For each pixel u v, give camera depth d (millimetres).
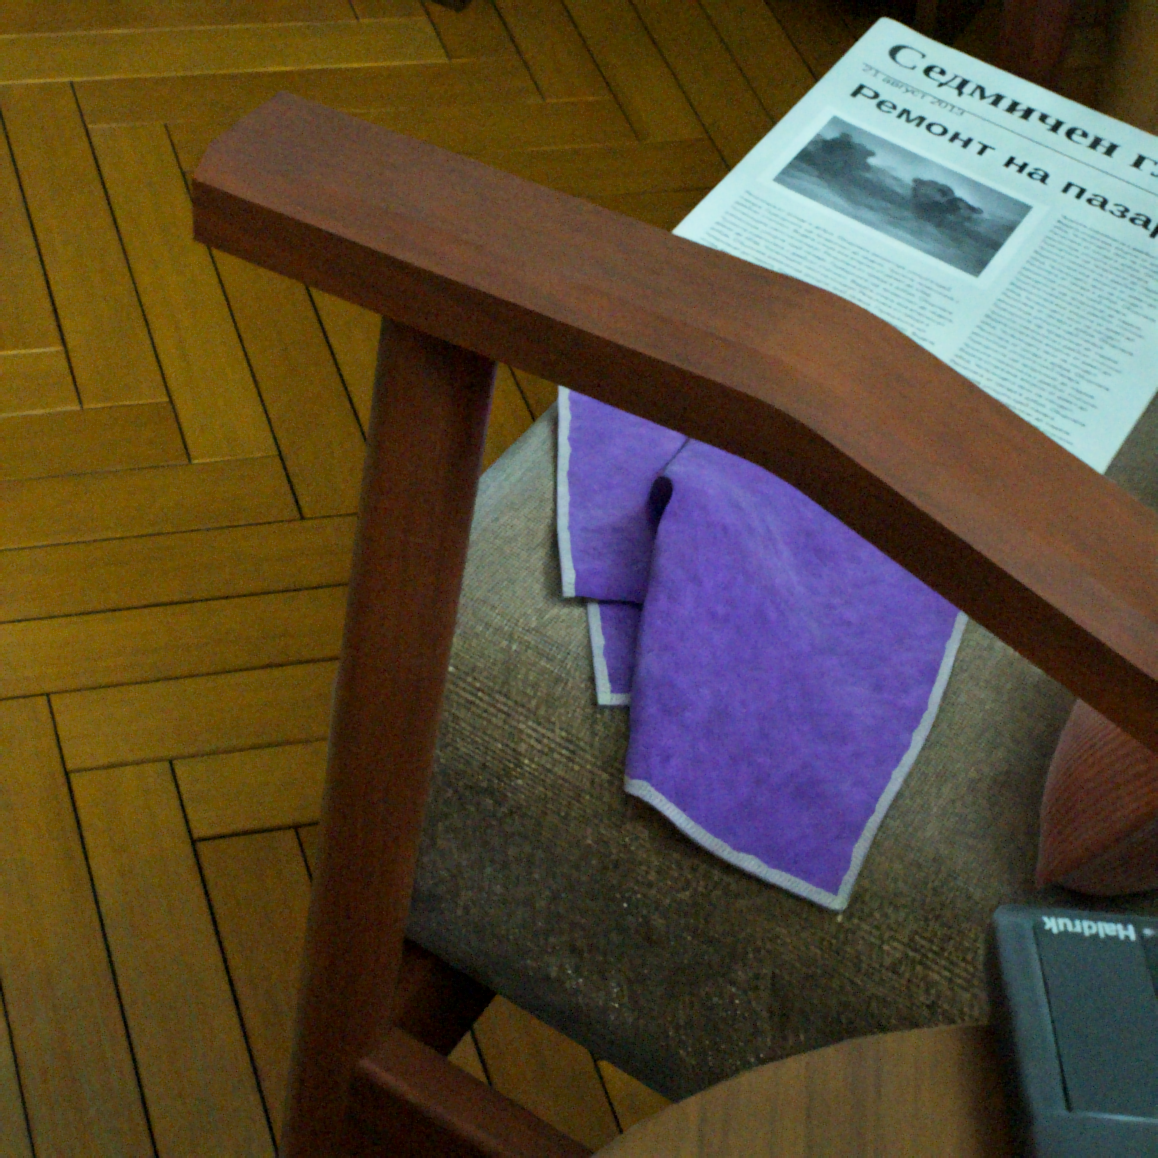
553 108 2265
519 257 879
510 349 878
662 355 851
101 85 2195
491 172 919
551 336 868
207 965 1549
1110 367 1225
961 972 967
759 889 993
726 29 2399
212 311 1997
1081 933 726
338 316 2014
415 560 948
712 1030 1016
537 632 1048
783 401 835
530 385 1985
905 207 1297
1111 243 1300
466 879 1053
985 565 817
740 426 844
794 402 835
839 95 1363
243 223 916
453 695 1039
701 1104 695
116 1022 1511
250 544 1816
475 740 1035
